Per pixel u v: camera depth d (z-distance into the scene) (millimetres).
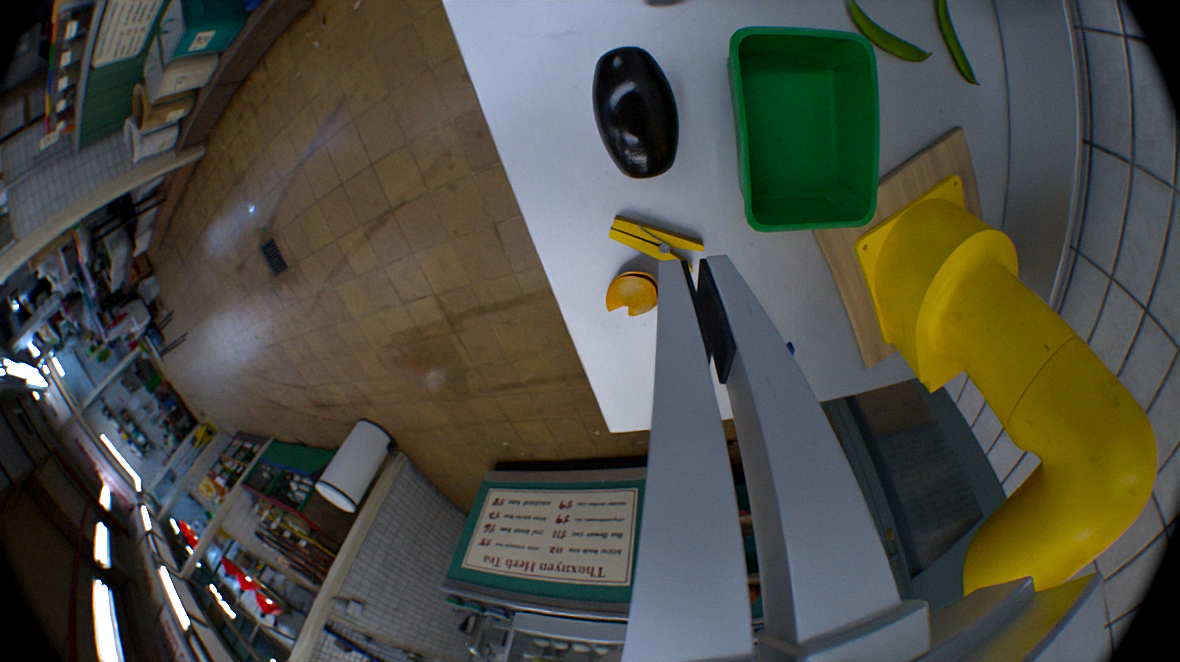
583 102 227
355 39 860
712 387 69
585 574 1298
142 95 509
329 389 2052
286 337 1845
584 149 246
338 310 1600
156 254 1768
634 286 275
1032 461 151
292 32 820
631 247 285
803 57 176
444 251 1309
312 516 2088
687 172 244
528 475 1882
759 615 1092
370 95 985
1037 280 144
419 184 1166
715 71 198
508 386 1669
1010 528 75
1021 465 169
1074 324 106
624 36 195
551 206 276
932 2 109
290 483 2323
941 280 163
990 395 120
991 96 128
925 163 182
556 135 243
